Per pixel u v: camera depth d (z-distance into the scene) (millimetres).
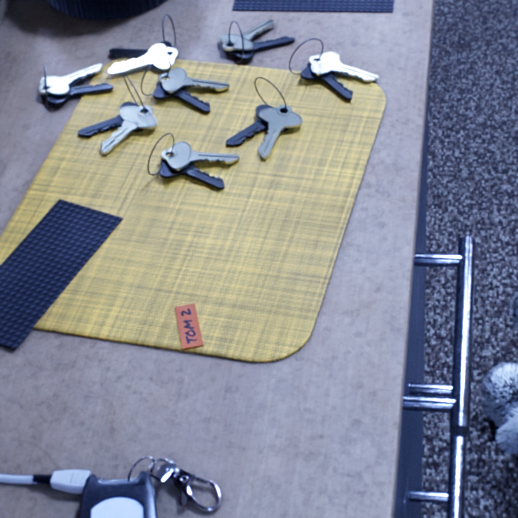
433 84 2307
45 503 681
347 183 840
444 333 1887
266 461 689
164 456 697
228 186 847
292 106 902
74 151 884
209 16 990
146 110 902
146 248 811
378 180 842
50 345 760
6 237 827
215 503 673
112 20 996
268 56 948
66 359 752
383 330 749
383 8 979
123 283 790
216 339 752
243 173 855
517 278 1955
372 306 763
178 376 736
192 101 909
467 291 879
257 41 963
